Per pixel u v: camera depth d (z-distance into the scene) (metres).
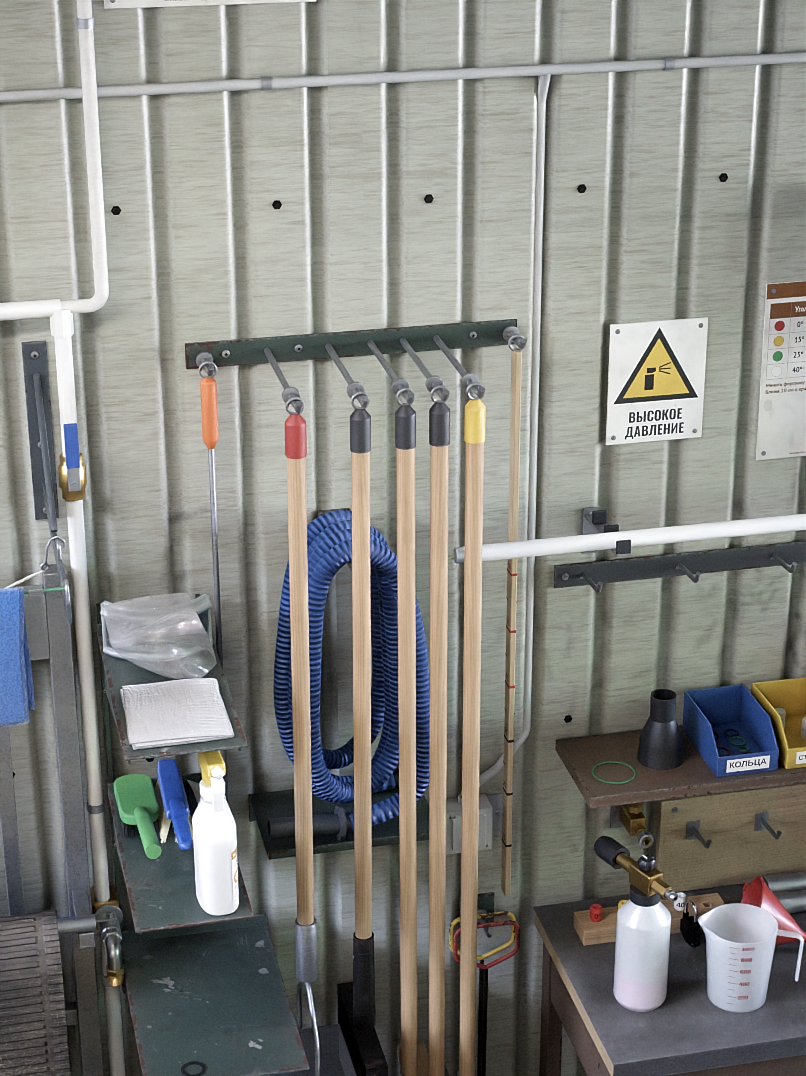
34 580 3.242
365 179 3.100
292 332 3.168
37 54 2.924
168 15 2.943
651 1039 3.337
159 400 3.166
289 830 3.296
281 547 3.304
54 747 3.353
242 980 3.366
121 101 2.976
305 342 3.173
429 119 3.086
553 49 3.094
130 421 3.166
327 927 3.618
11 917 3.243
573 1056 3.835
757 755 3.431
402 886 3.306
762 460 3.435
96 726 3.301
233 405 3.193
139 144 3.005
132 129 2.995
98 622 3.257
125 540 3.240
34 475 3.160
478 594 3.127
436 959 3.370
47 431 3.138
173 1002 3.313
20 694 2.820
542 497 3.379
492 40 3.060
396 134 3.095
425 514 3.337
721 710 3.576
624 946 3.363
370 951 3.333
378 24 3.014
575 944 3.576
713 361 3.344
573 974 3.497
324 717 3.455
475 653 3.164
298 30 2.992
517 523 3.315
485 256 3.189
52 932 3.231
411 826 3.260
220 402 3.186
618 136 3.174
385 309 3.191
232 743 2.927
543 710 3.529
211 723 2.967
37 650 3.198
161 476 3.213
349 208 3.111
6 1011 3.241
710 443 3.401
